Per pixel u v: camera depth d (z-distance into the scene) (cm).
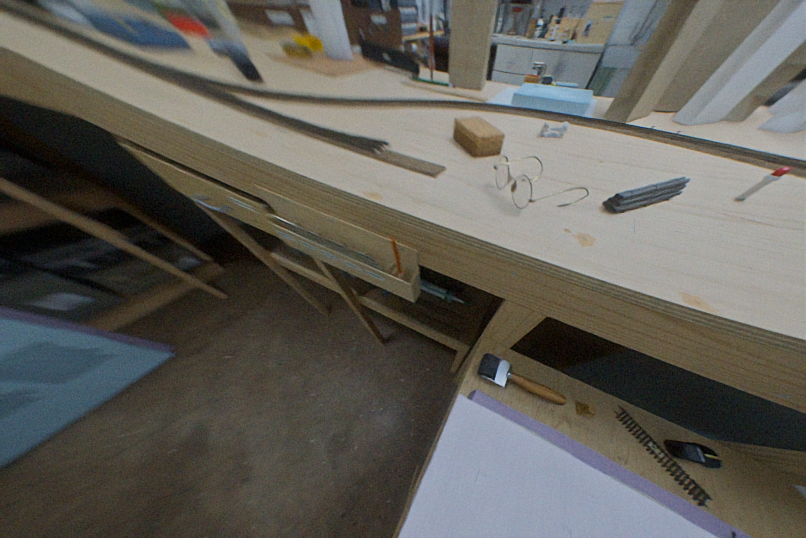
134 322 125.7
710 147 38.1
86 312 113.6
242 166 33.3
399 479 90.5
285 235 40.8
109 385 102.2
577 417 34.6
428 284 76.9
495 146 33.9
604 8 230.7
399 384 112.9
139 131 40.9
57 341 89.4
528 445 25.6
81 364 94.9
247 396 106.0
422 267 89.0
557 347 100.7
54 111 110.4
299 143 33.1
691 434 34.4
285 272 96.9
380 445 96.9
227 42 55.0
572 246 22.3
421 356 122.8
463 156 34.5
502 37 271.2
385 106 46.1
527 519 22.0
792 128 42.0
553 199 27.9
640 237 23.7
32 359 87.1
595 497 23.3
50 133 111.2
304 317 133.6
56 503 85.1
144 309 127.8
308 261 87.2
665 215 26.5
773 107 49.5
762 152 35.6
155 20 67.0
